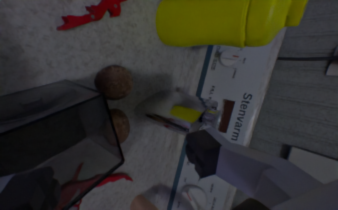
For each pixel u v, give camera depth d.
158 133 0.326
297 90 0.399
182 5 0.209
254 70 0.321
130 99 0.241
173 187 0.382
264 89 0.321
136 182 0.308
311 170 0.365
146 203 0.304
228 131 0.341
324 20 0.379
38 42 0.139
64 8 0.148
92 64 0.181
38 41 0.139
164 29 0.236
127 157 0.268
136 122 0.264
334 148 0.360
